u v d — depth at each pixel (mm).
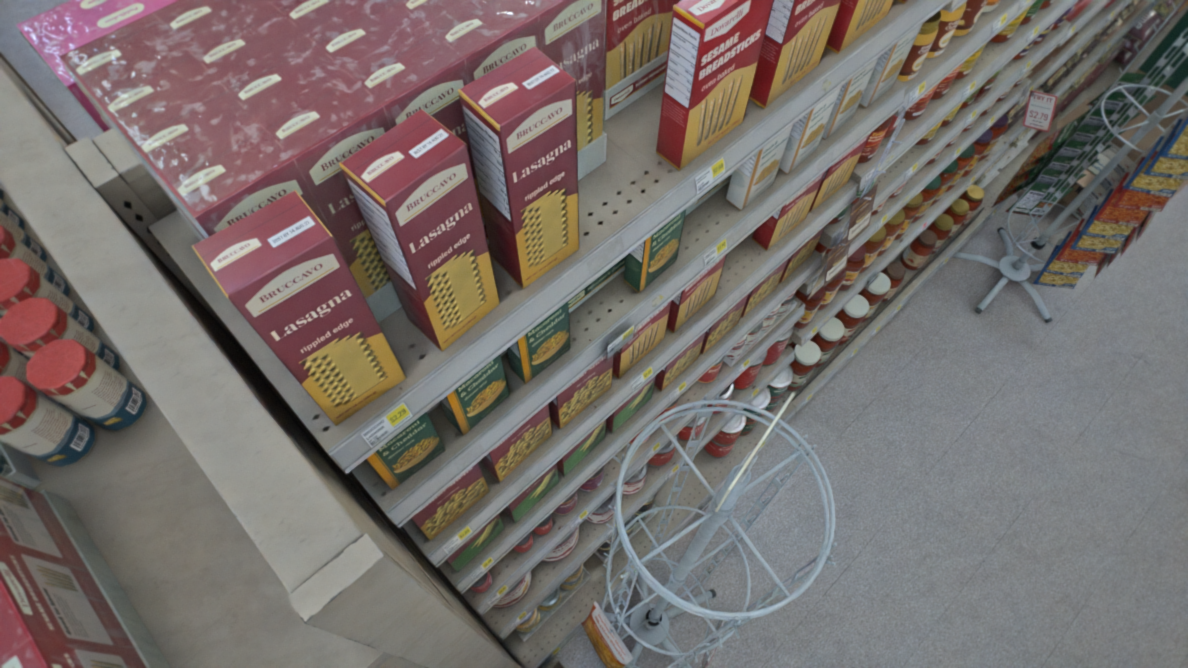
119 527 959
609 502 1936
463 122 720
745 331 1825
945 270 3001
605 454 1646
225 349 842
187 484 989
